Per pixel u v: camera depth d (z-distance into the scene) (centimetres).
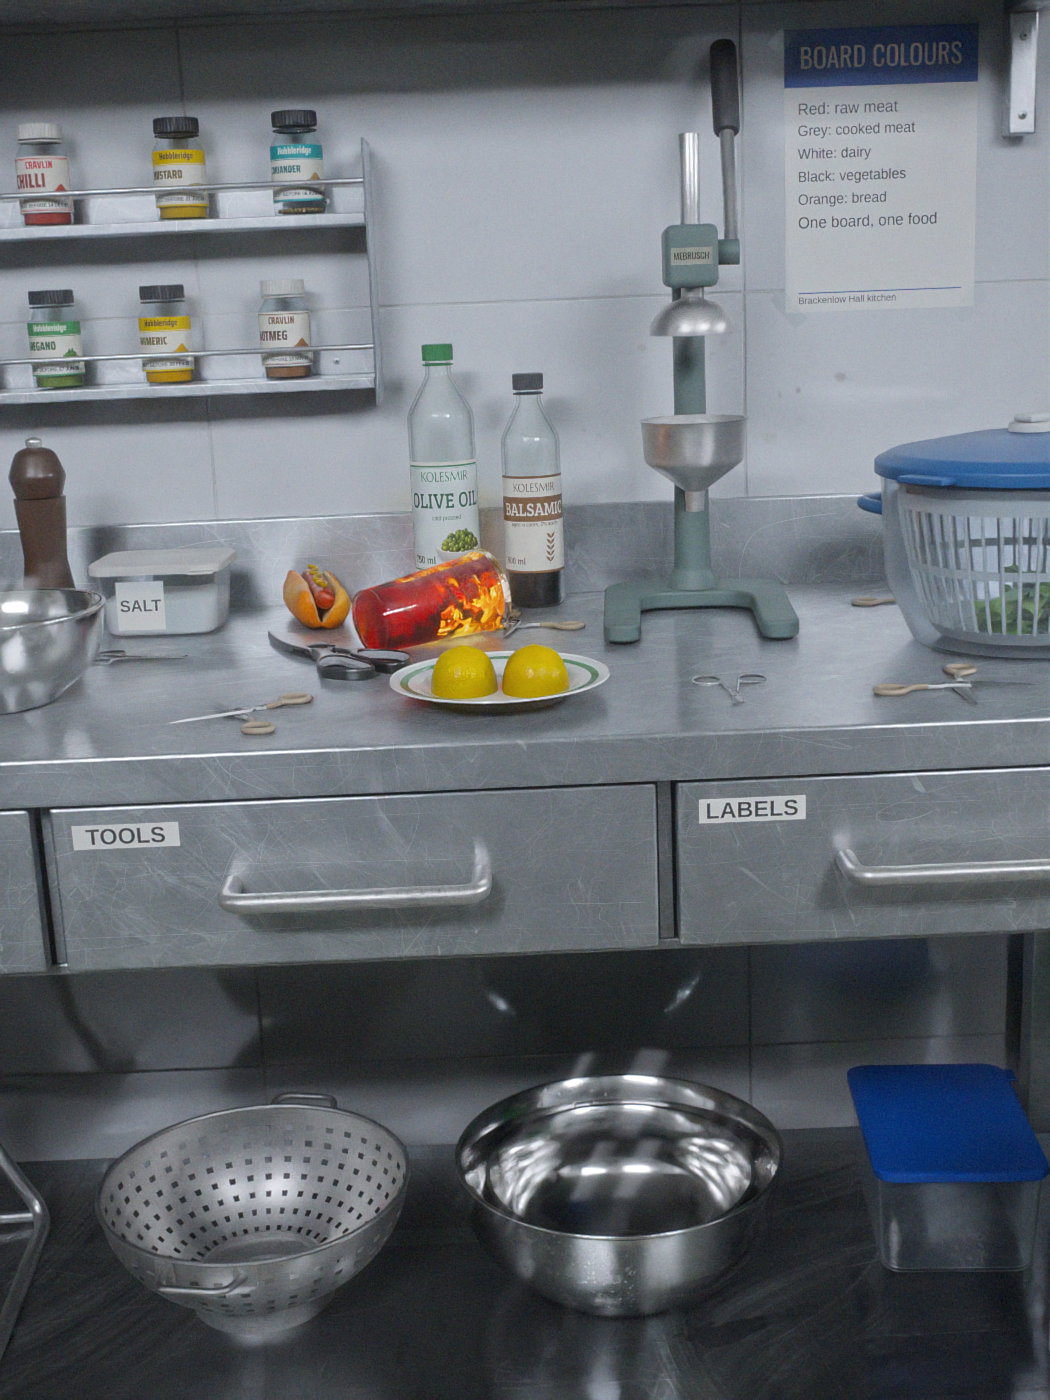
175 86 181.2
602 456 191.4
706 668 153.6
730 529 191.4
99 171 183.2
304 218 176.7
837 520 191.3
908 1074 195.1
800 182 184.3
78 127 182.1
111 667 164.4
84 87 181.1
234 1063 208.8
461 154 183.3
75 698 152.3
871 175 184.2
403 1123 211.1
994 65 181.8
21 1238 191.1
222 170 183.4
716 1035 208.7
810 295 187.2
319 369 188.0
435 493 179.8
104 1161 207.5
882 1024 208.7
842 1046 209.3
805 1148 203.8
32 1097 209.6
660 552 192.0
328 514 191.7
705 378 189.5
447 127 182.6
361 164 183.4
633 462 191.6
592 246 185.8
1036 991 200.5
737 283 187.0
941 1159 176.2
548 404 189.9
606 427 190.6
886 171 184.1
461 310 187.3
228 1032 207.8
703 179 184.3
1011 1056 210.0
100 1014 207.0
